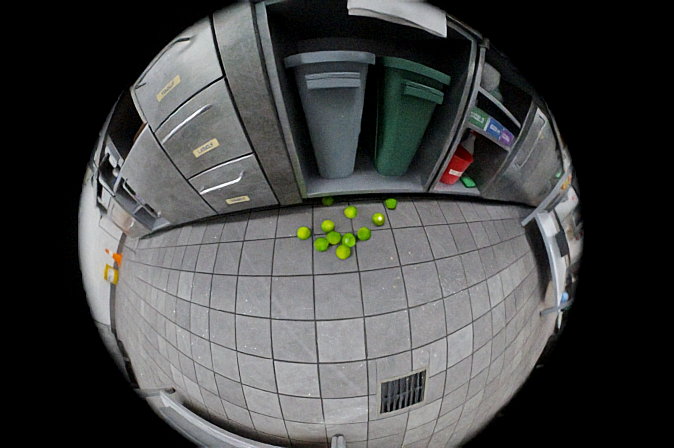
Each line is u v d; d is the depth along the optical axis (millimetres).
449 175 458
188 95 105
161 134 141
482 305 348
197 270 513
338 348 368
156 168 218
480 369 187
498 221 530
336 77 188
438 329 353
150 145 140
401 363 316
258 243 564
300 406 247
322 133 356
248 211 653
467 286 407
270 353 358
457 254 479
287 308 439
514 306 271
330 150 415
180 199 383
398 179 524
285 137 308
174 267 521
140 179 203
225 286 477
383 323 396
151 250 593
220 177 354
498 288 357
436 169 401
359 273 486
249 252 546
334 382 304
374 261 501
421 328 368
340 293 457
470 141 411
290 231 581
